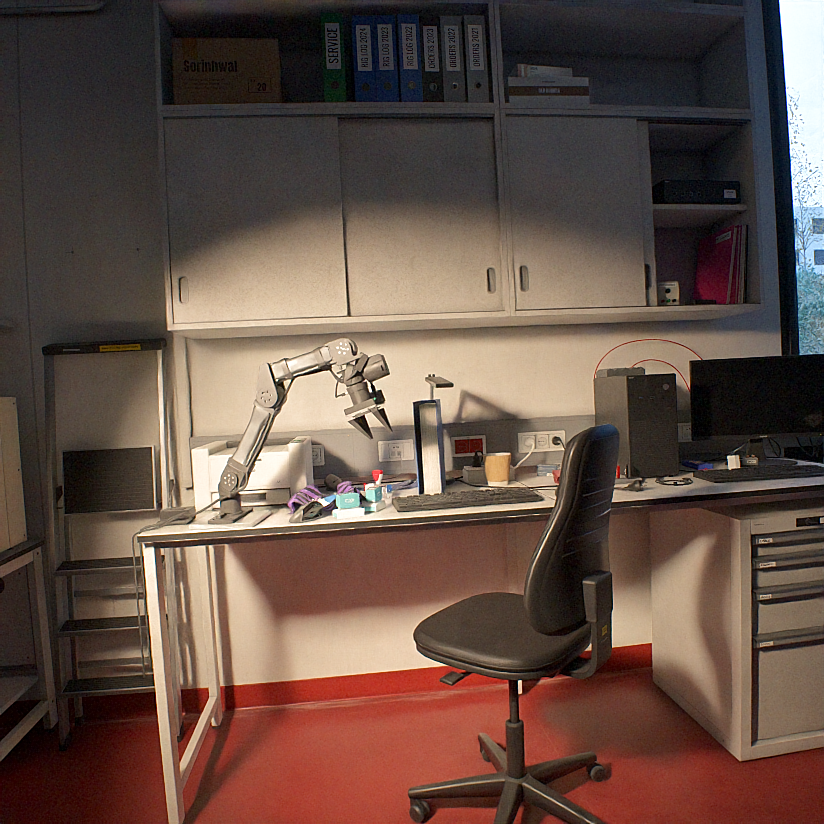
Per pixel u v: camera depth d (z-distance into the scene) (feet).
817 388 7.220
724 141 7.714
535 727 7.052
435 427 6.267
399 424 7.922
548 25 7.246
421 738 6.956
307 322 6.670
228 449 6.929
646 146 7.120
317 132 6.632
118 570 7.085
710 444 8.164
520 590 8.174
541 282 6.963
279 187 6.607
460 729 7.104
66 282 7.408
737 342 8.406
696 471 7.167
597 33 7.448
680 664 7.226
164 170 6.449
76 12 7.305
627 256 7.066
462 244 6.916
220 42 6.532
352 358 5.313
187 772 5.834
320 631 7.896
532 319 7.334
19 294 7.350
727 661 6.269
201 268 6.545
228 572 7.742
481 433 7.810
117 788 6.195
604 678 8.149
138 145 7.448
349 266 6.785
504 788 5.349
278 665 7.851
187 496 7.656
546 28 7.308
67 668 7.556
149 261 7.511
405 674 8.029
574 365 8.154
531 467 8.134
